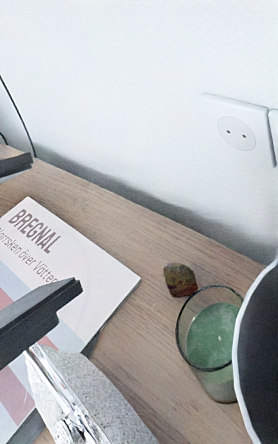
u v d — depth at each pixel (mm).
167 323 514
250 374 241
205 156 525
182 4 370
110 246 624
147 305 538
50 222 680
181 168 587
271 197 498
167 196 684
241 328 233
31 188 768
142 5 403
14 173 169
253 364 249
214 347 431
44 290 176
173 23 394
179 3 371
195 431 428
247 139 428
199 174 567
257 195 514
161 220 641
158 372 475
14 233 679
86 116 658
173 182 634
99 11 450
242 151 449
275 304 271
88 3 452
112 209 682
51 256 626
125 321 528
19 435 461
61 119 727
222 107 417
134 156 654
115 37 466
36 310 158
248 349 242
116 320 532
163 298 540
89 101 615
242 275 541
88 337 517
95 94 589
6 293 594
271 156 425
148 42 436
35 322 156
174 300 535
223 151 471
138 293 554
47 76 640
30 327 154
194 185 599
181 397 452
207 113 440
